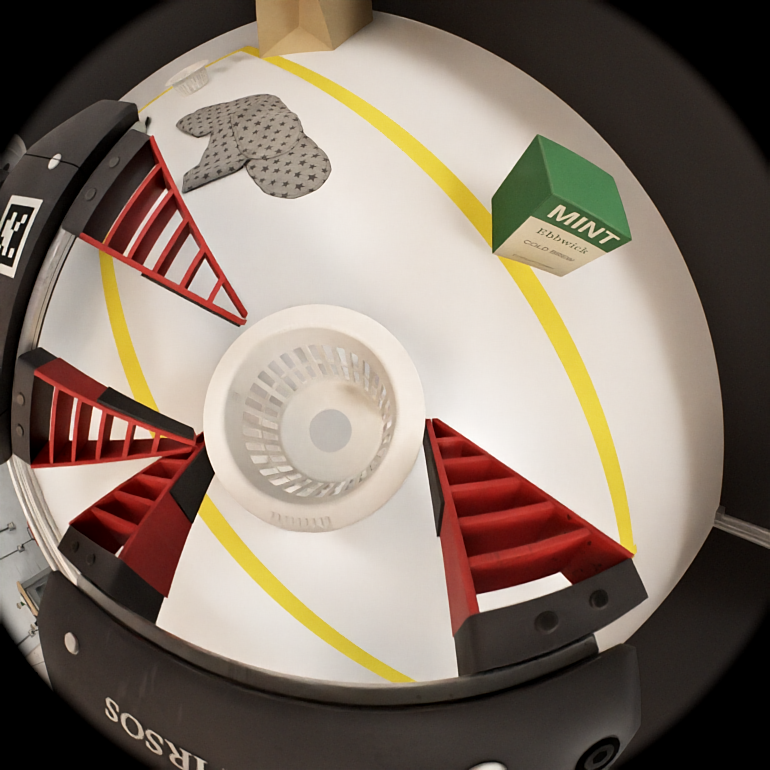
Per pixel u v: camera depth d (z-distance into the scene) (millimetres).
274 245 195
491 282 205
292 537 200
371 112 197
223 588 196
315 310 102
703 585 164
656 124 98
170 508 65
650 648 163
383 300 201
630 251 216
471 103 203
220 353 195
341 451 137
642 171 197
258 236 194
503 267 206
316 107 193
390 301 201
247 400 196
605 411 214
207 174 177
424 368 203
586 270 211
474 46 202
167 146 181
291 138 189
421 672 210
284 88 189
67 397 53
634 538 224
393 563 205
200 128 174
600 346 213
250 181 192
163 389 191
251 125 174
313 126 194
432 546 206
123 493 60
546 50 124
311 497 97
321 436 200
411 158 200
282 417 141
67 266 174
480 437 207
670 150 114
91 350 183
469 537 60
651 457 221
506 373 207
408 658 208
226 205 191
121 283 185
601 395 214
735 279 128
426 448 92
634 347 216
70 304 178
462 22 151
